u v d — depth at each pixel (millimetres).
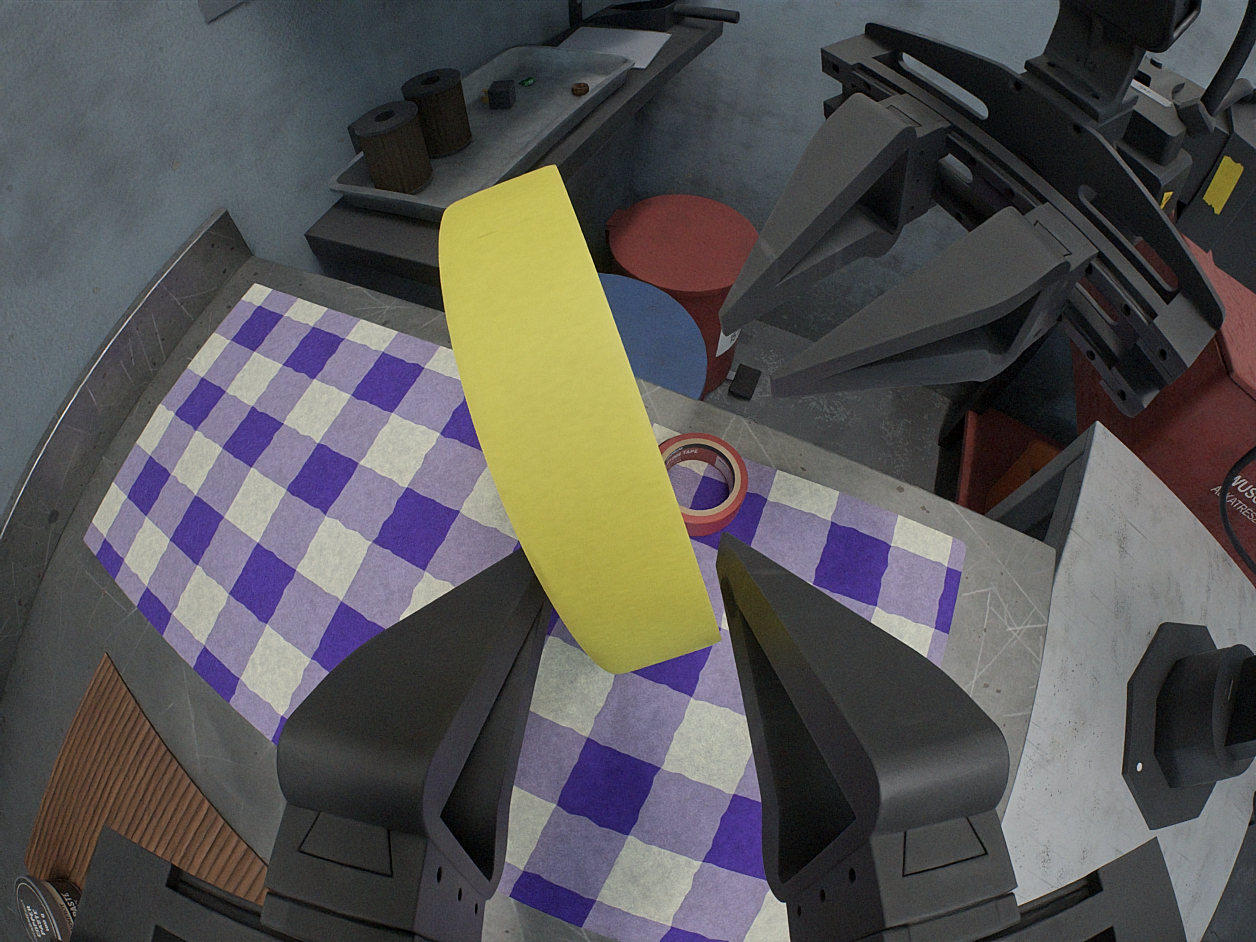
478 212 93
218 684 246
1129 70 79
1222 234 122
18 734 199
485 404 80
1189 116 88
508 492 82
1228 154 95
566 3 673
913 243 1099
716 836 227
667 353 847
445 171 496
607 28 679
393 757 52
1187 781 259
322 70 384
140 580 269
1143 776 292
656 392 340
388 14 411
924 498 312
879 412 1411
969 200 142
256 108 341
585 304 81
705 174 1190
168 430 320
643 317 879
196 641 256
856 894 51
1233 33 289
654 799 236
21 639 235
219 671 250
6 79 105
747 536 297
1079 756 317
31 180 170
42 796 182
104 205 246
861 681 69
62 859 161
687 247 1072
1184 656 337
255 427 322
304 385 338
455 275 85
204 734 234
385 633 75
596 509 83
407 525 295
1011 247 102
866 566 290
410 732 56
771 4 769
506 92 530
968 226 146
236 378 341
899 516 303
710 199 1150
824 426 1387
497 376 80
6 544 220
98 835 182
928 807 51
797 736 92
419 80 447
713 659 267
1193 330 89
